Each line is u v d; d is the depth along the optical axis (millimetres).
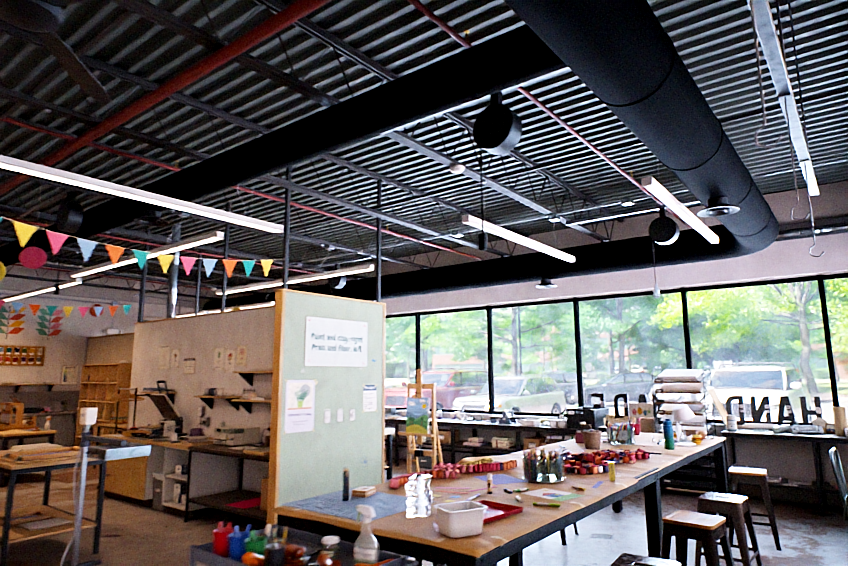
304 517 2742
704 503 4378
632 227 8676
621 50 2531
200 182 4738
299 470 5486
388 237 9969
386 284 10143
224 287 7618
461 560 2210
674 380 7442
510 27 3921
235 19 3820
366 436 6255
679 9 3798
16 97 3835
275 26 2948
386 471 9359
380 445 6416
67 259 11375
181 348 7987
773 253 7400
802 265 7187
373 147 5966
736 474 5345
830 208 7158
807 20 3874
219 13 3749
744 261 7596
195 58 4345
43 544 5381
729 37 4054
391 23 3929
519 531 2437
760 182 7175
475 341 38056
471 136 5710
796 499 6915
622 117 3209
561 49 2505
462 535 2345
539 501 3005
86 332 12096
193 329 7858
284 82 3662
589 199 7703
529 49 2875
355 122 3639
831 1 3671
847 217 6989
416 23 3869
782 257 7332
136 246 10555
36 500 7316
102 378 10885
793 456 6989
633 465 4171
